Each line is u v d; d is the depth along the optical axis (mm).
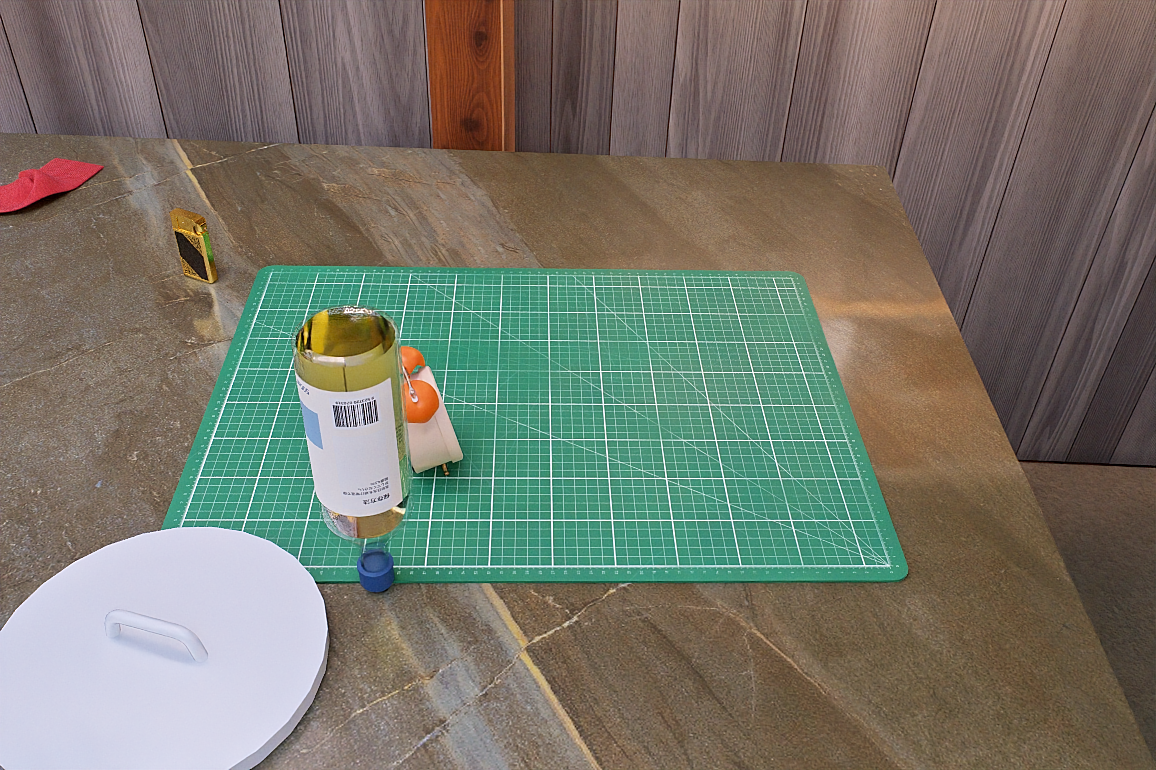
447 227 1239
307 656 743
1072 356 1867
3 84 1402
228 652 739
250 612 768
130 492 886
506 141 1473
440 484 902
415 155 1379
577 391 1006
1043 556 864
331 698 737
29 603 772
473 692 745
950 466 945
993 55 1533
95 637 745
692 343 1072
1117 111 1581
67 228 1210
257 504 877
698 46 1537
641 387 1014
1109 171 1643
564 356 1048
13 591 801
